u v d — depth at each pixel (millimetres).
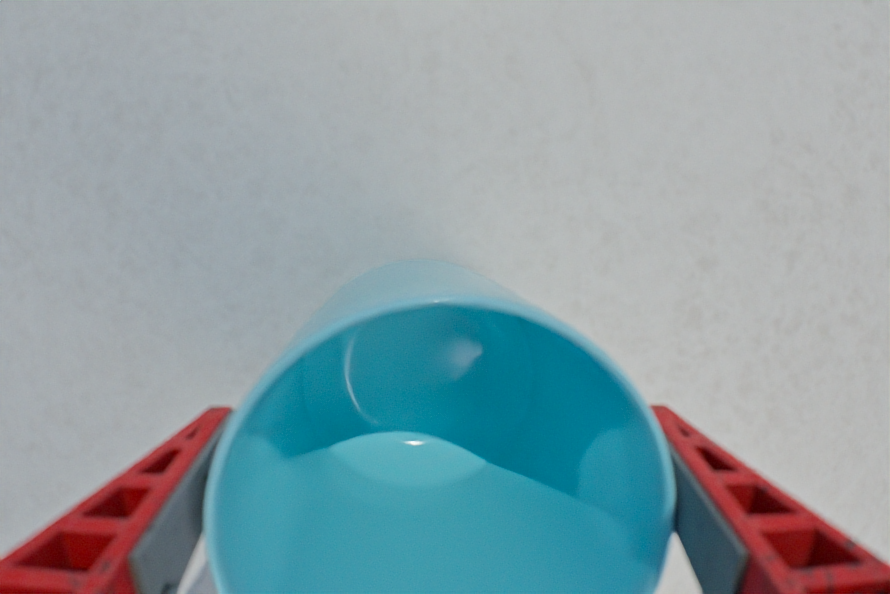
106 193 186
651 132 199
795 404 214
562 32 193
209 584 203
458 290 98
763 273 207
